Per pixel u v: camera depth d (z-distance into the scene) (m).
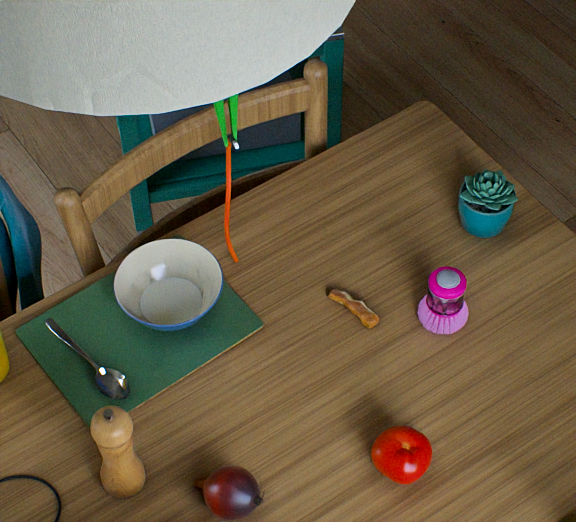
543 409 1.728
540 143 3.047
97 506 1.647
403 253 1.896
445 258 1.889
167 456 1.691
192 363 1.775
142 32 0.786
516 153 3.028
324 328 1.814
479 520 1.628
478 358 1.780
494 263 1.882
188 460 1.687
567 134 3.064
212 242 1.914
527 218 1.934
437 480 1.664
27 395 1.752
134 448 1.699
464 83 3.175
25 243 1.982
